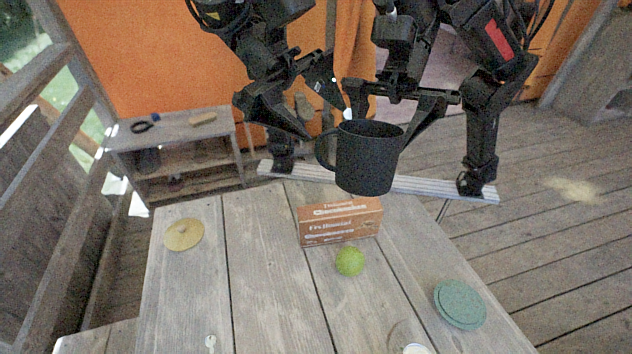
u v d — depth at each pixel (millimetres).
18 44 4057
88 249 1404
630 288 1420
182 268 673
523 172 2073
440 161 2163
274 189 871
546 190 1955
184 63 1668
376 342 556
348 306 607
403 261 689
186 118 1670
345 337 562
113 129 1641
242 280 651
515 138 2396
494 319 590
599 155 2228
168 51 1603
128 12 1432
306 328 575
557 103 2707
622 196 1895
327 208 670
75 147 2253
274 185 884
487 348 550
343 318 589
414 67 371
